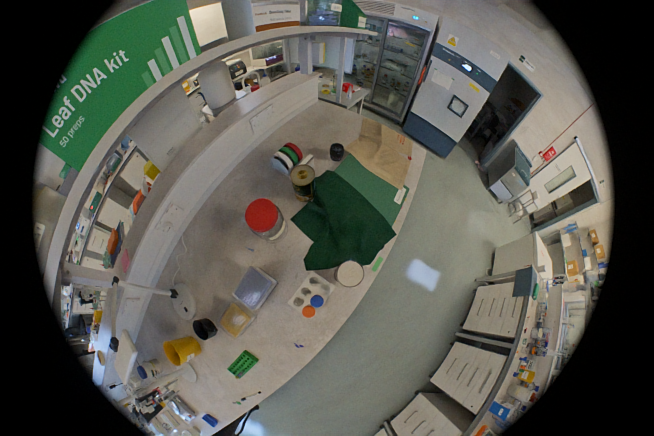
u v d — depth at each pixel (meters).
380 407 0.532
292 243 0.542
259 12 0.107
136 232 0.287
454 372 0.453
